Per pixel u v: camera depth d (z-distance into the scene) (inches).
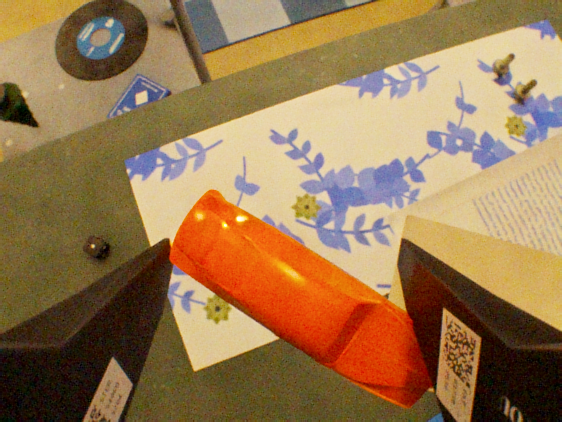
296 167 14.45
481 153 14.70
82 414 3.09
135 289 3.94
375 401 12.96
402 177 14.45
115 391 3.60
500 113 15.06
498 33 15.91
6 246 13.76
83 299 3.47
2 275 13.55
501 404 2.84
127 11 27.03
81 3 47.65
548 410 2.33
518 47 15.72
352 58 15.47
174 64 26.31
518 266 13.86
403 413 12.89
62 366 2.84
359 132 14.76
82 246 13.82
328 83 15.23
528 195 14.38
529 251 13.94
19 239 13.82
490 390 2.99
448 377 3.65
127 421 12.68
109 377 3.49
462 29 15.89
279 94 15.10
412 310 4.45
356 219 14.11
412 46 15.65
